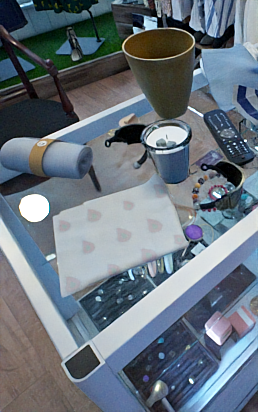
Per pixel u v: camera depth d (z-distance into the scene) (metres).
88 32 2.960
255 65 0.885
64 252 0.550
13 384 1.236
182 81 0.732
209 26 2.053
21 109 1.661
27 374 1.259
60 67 2.530
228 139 0.721
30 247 0.819
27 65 2.537
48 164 0.637
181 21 2.648
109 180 1.948
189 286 0.513
